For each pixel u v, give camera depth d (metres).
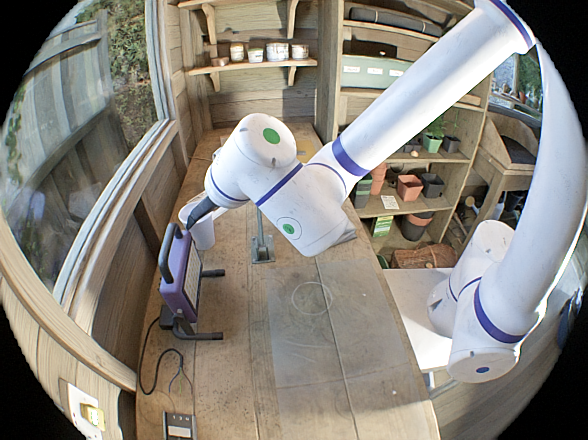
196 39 1.023
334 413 0.378
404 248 1.706
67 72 0.894
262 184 0.387
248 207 0.829
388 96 0.360
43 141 0.826
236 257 0.672
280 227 0.419
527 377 0.837
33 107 0.653
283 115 1.402
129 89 1.537
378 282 0.606
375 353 0.469
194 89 1.153
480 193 1.984
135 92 1.569
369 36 1.142
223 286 0.602
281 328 0.521
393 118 0.363
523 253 0.240
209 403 0.387
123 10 1.113
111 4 1.015
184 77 1.093
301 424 0.363
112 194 0.493
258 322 0.532
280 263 0.658
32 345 0.161
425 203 1.498
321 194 0.409
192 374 0.431
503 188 1.148
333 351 0.479
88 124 1.216
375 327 0.515
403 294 0.697
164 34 0.664
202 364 0.450
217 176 0.425
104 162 1.521
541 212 0.200
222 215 0.800
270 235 0.728
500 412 0.735
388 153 0.419
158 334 0.492
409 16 0.895
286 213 0.396
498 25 0.181
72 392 0.193
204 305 0.560
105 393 0.314
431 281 0.724
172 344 0.478
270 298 0.579
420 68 0.307
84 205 1.272
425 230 1.698
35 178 0.749
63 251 1.014
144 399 0.369
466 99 1.051
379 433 0.334
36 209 0.798
